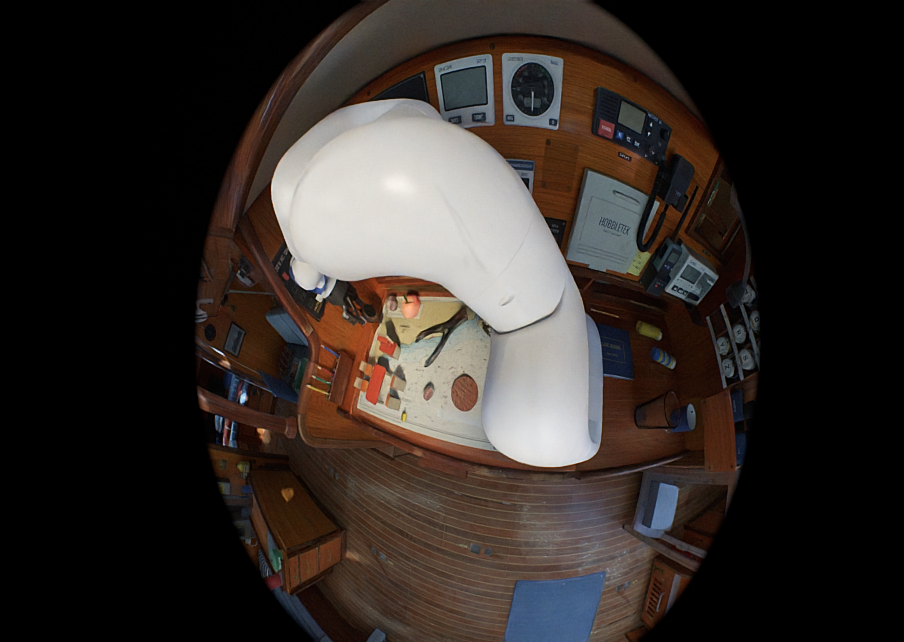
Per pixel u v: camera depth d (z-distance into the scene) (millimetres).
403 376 539
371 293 681
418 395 510
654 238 233
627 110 111
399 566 829
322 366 435
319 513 828
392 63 116
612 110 125
